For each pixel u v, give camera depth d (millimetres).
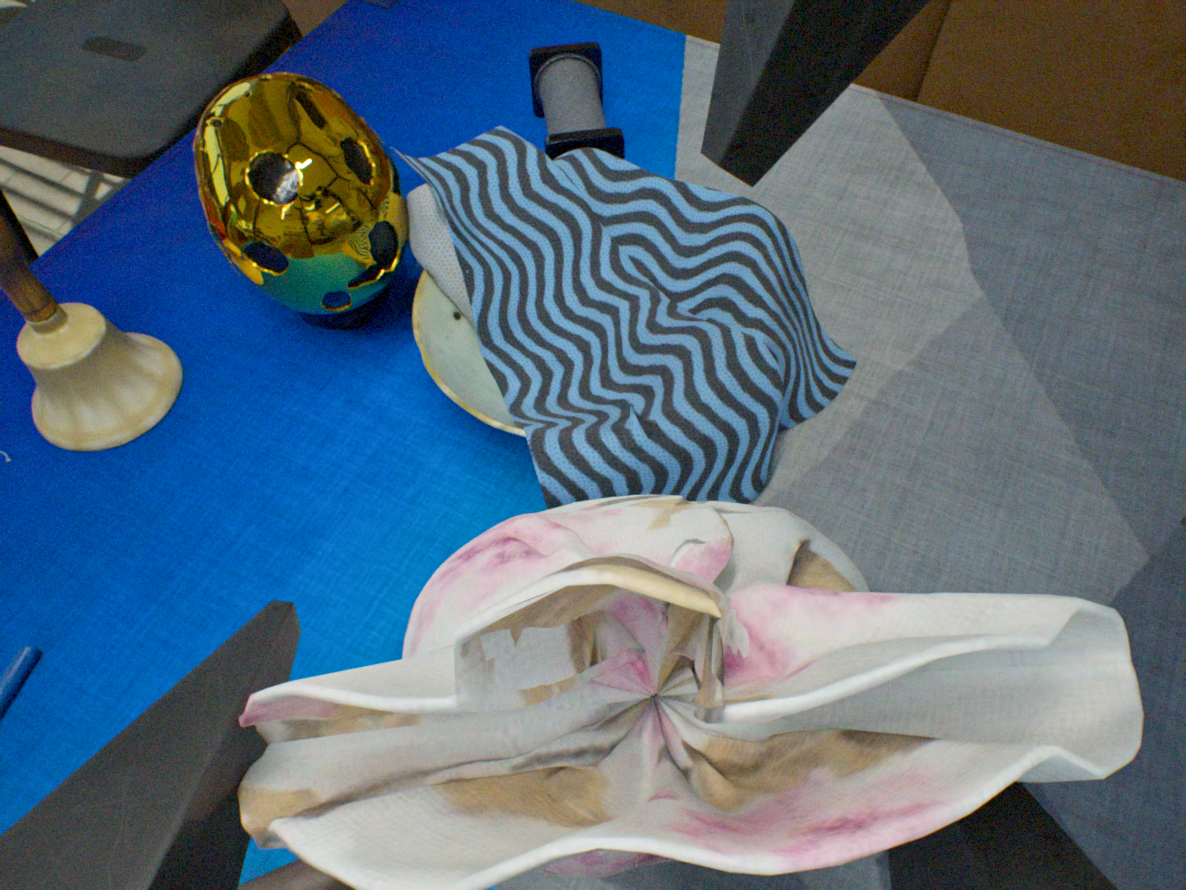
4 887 65
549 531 120
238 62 839
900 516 444
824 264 540
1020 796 83
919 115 618
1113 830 363
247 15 881
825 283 532
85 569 433
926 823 56
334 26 685
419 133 613
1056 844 79
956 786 60
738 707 57
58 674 404
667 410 397
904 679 88
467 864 62
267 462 466
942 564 430
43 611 421
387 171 426
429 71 652
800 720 90
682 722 92
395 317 521
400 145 606
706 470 412
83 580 430
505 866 56
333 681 65
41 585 429
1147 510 445
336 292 435
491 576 115
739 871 55
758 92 69
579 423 413
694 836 60
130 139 777
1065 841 79
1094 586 422
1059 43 658
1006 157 593
